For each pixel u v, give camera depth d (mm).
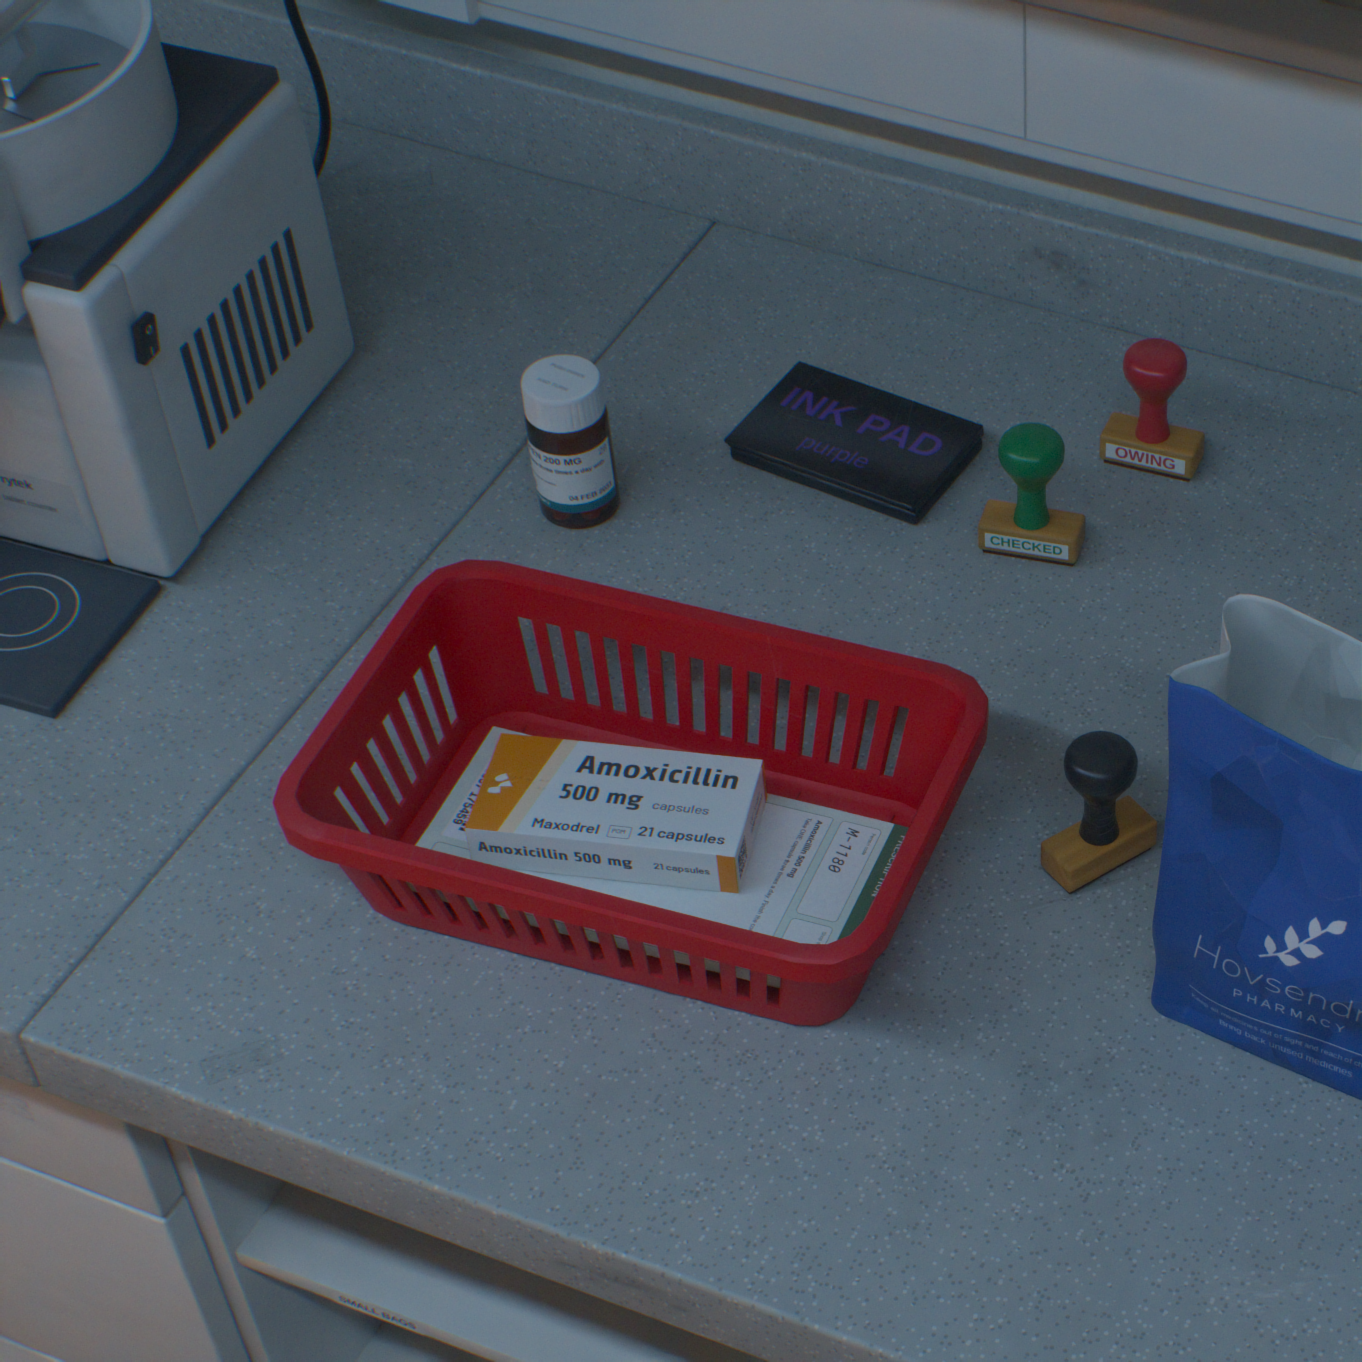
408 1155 1145
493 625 1281
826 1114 1163
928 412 1439
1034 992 1208
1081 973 1215
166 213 1280
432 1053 1180
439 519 1401
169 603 1357
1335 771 1030
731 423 1455
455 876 1147
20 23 1305
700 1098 1167
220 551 1383
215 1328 1420
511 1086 1169
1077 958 1221
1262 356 1487
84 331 1245
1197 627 1361
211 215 1309
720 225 1568
